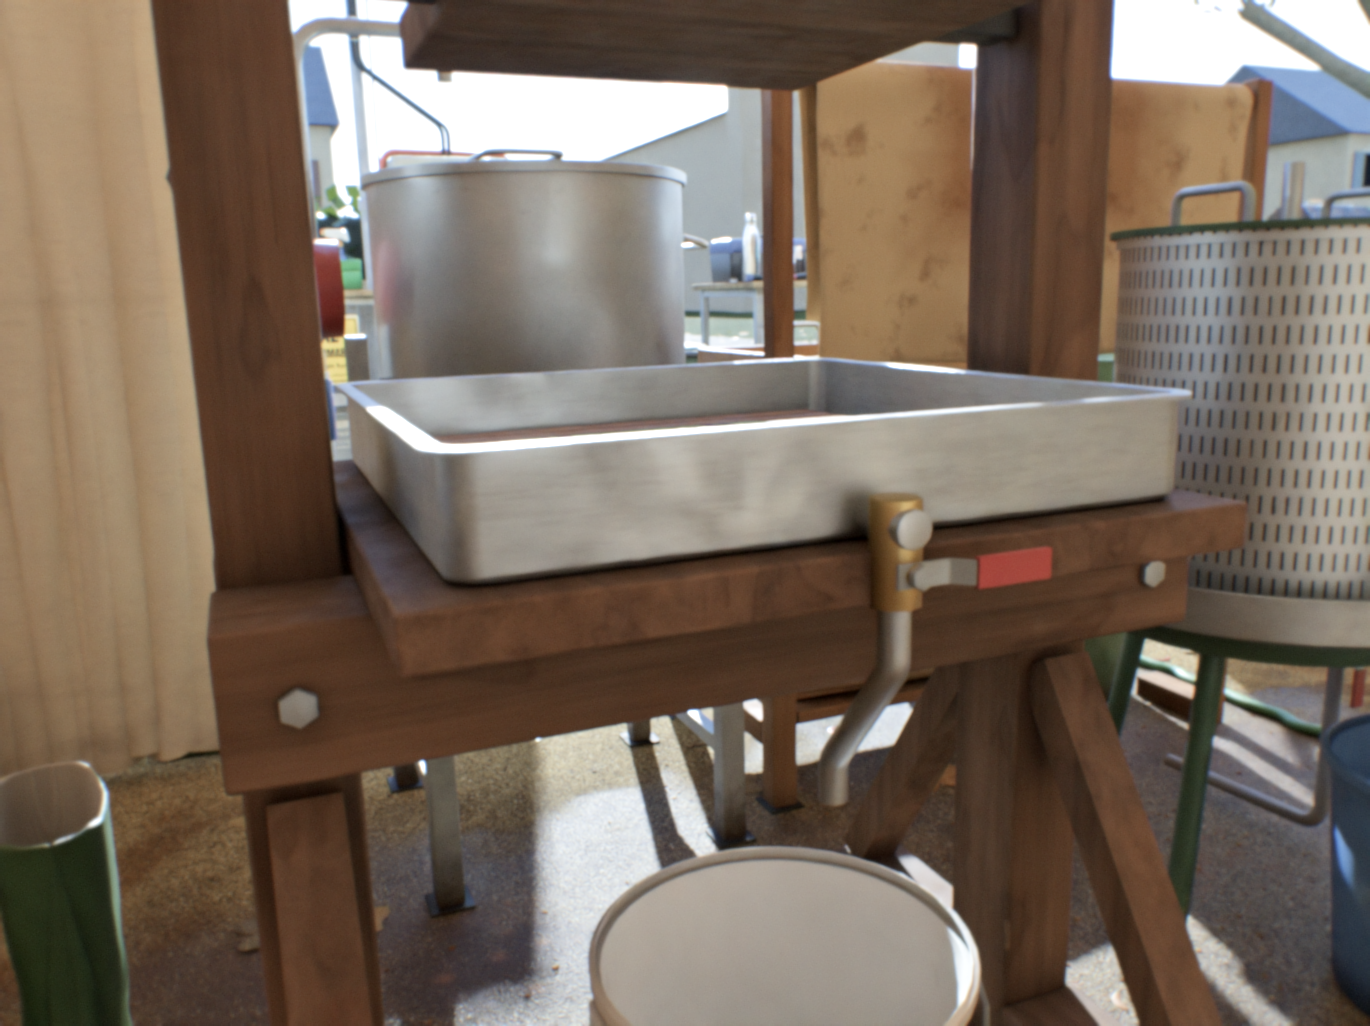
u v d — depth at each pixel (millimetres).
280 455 707
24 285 1571
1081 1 885
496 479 552
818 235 1459
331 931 709
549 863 1474
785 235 1399
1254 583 1166
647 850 1502
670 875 947
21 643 1660
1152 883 918
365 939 788
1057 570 675
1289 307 1102
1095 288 943
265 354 692
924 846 1494
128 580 1693
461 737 675
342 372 3489
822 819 1578
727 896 966
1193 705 1215
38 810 937
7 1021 1173
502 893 1403
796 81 999
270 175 675
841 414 1152
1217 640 1183
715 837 1526
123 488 1682
